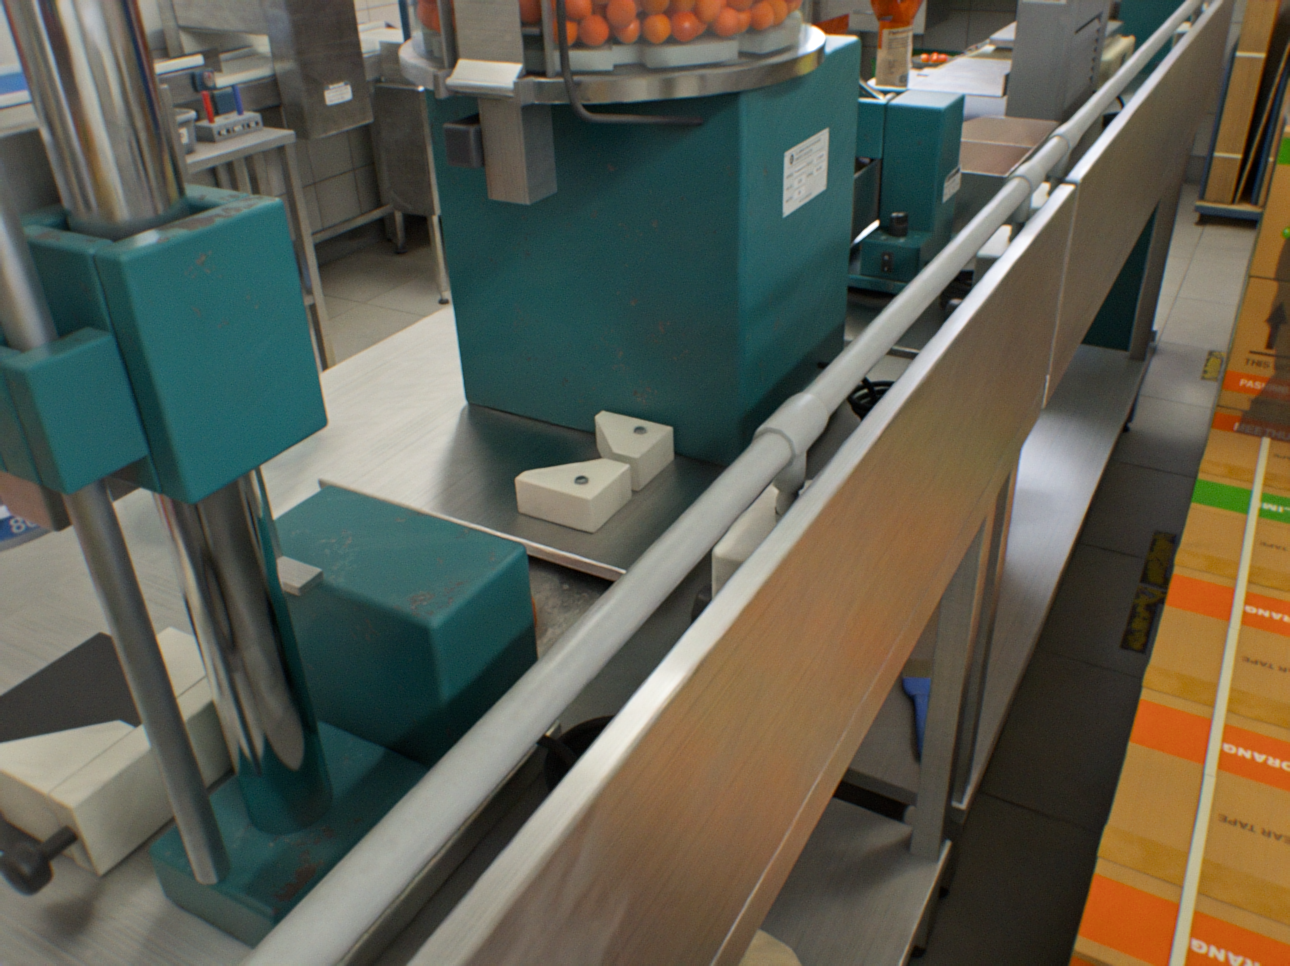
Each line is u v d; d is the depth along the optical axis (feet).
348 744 1.986
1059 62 5.616
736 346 2.806
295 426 1.501
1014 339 2.956
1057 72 5.642
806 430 1.867
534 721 1.276
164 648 2.157
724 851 1.723
